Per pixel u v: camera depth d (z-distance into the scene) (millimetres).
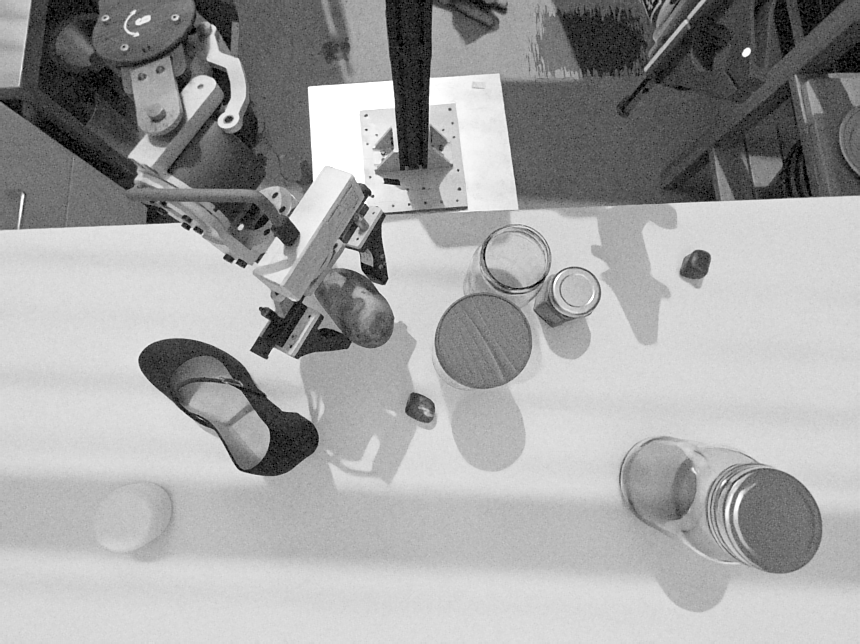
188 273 520
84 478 477
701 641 462
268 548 469
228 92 288
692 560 476
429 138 843
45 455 481
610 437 497
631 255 535
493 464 489
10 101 1240
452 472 487
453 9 1540
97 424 488
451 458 489
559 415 500
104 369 498
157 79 230
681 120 1483
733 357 516
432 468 487
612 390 506
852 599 473
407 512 478
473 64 1503
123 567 463
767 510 331
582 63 1513
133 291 514
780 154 1191
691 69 330
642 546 478
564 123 1472
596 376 509
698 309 525
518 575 470
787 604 471
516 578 469
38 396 491
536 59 1512
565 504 483
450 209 904
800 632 466
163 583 461
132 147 1218
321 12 1526
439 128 924
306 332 341
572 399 504
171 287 516
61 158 953
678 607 468
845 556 480
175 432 488
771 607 470
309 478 482
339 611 460
